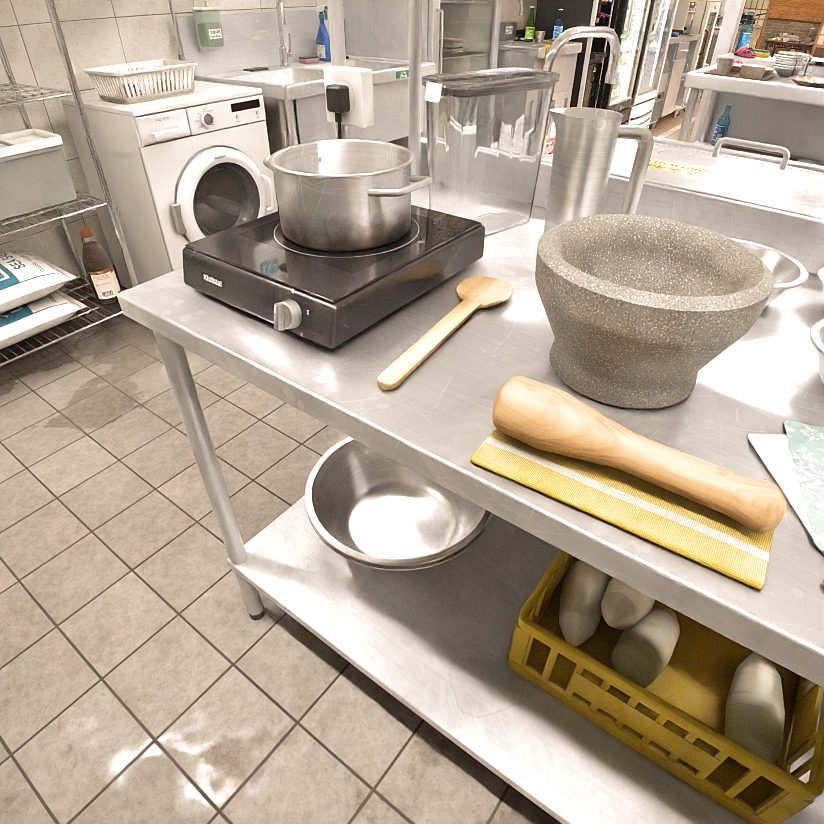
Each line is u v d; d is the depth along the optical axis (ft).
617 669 2.991
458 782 3.367
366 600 3.578
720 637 3.323
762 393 1.927
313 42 9.906
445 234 2.507
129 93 6.422
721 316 1.496
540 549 3.907
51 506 5.108
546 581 3.057
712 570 1.343
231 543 3.630
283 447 5.794
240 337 2.194
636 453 1.453
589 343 1.701
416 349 2.064
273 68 9.114
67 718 3.616
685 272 1.979
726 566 1.318
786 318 2.367
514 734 2.933
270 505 5.162
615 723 2.839
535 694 3.104
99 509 5.090
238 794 3.297
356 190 2.166
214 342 2.165
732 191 3.664
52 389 6.572
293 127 7.732
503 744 2.893
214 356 2.202
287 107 7.559
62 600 4.328
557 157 2.539
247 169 7.549
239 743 3.529
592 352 1.730
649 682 2.951
